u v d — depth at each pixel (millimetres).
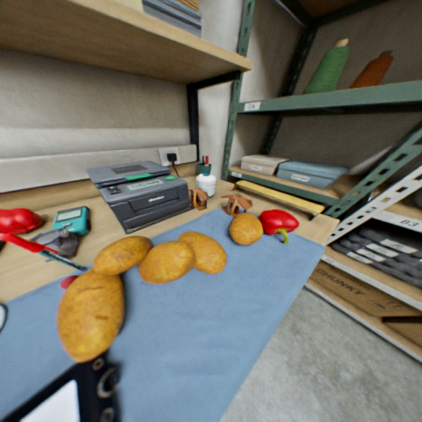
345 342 684
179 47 234
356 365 618
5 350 152
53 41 220
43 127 327
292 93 724
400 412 517
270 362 624
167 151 503
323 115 684
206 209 414
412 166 573
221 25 410
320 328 730
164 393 129
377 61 426
